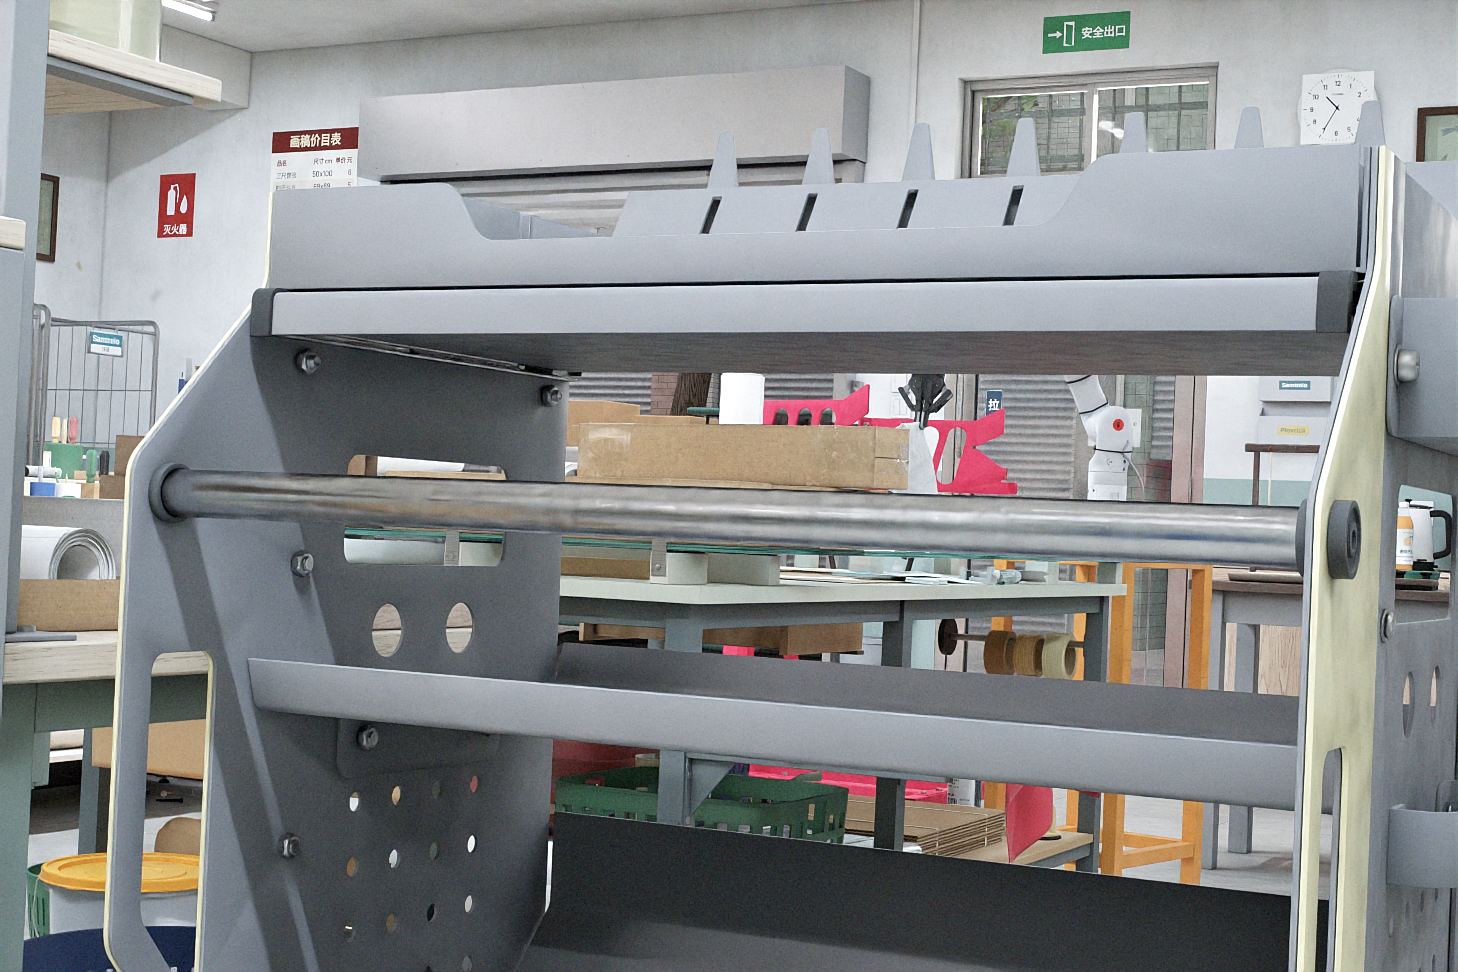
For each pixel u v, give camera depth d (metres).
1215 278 1.016
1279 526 0.919
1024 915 1.424
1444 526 7.402
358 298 1.241
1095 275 1.053
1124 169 1.048
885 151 8.447
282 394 1.307
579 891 1.582
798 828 3.785
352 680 1.247
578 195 9.032
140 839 1.208
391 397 1.405
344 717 1.261
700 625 3.132
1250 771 1.009
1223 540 0.930
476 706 1.210
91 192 10.269
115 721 1.194
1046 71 8.149
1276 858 5.922
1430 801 1.179
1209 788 1.021
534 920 1.576
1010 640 4.894
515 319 1.191
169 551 1.222
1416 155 7.478
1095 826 4.777
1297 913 0.894
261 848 1.301
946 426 6.819
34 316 8.971
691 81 8.592
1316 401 7.588
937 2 8.370
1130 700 1.397
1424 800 1.161
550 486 1.094
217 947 1.268
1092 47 8.066
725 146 1.628
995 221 1.500
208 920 1.260
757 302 1.122
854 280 1.116
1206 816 5.673
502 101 9.012
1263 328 1.000
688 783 3.105
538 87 8.931
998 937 1.432
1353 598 0.959
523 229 1.356
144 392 10.188
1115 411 5.127
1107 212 1.051
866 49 8.504
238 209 9.966
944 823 4.341
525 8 8.889
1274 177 1.014
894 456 3.255
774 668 1.517
